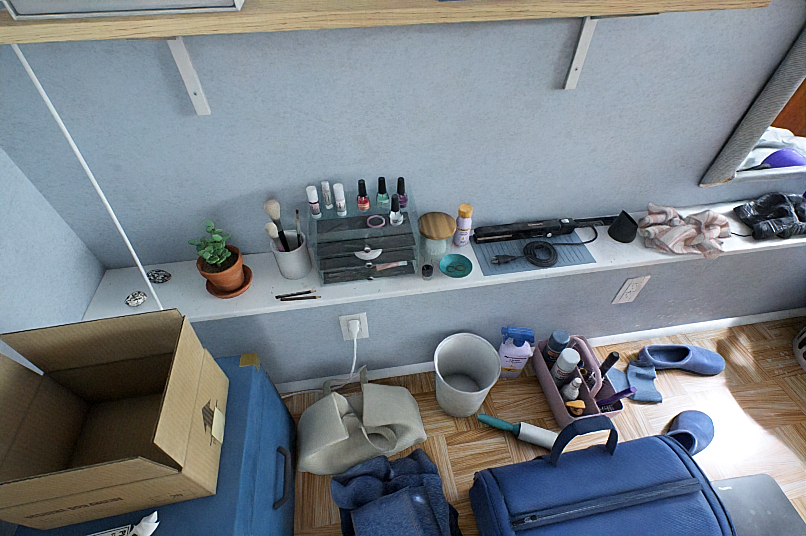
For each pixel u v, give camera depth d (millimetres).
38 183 764
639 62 778
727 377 1215
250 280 904
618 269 1015
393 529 820
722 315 1319
